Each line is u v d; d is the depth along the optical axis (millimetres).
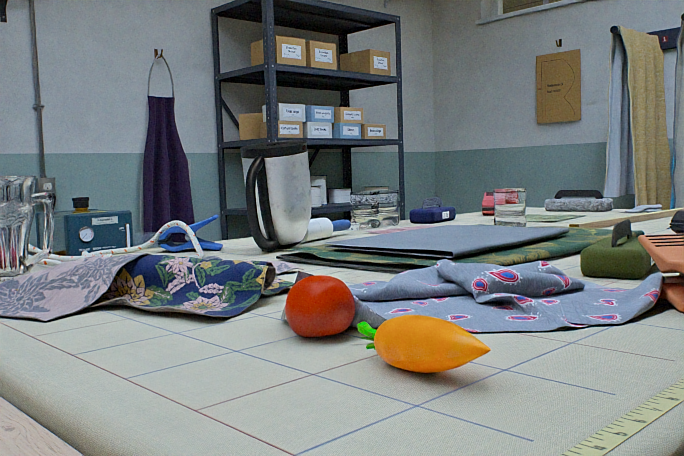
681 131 3071
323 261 1082
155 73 3169
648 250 723
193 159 3327
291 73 3396
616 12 3642
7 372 550
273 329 652
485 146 4323
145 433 397
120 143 3063
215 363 541
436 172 4631
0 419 485
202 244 1342
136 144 3117
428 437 378
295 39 3158
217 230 3439
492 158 4291
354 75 3414
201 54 3336
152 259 816
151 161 3086
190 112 3306
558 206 2153
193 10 3296
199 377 504
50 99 2842
